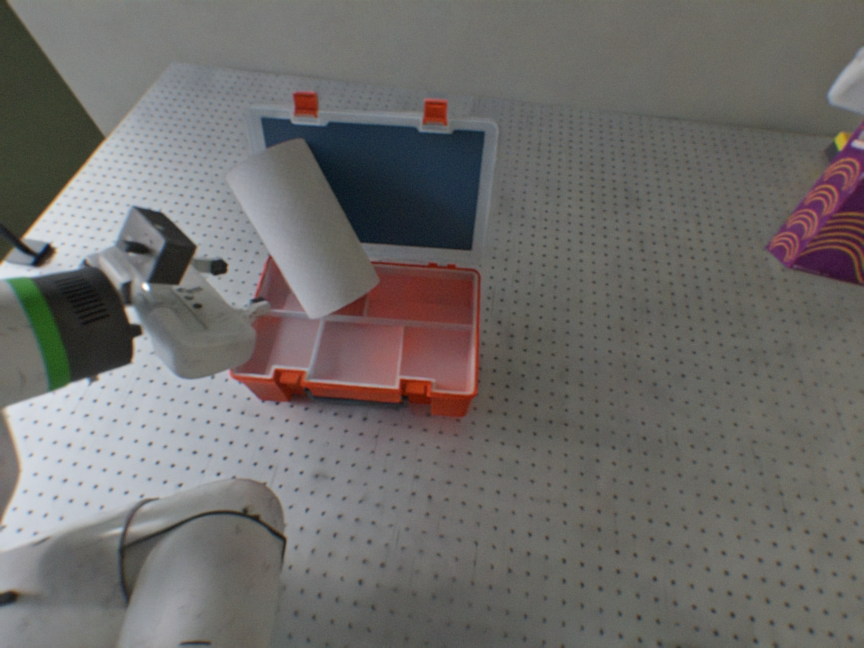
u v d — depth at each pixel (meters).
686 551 0.641
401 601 0.607
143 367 0.781
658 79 1.118
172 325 0.410
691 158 1.075
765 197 1.010
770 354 0.805
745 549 0.643
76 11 1.219
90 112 1.520
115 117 1.520
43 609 0.391
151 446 0.711
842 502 0.677
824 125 1.146
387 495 0.676
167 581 0.357
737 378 0.780
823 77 1.051
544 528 0.655
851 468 0.703
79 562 0.409
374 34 1.140
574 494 0.679
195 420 0.733
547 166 1.056
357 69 1.228
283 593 0.610
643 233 0.951
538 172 1.045
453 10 1.061
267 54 1.234
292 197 0.596
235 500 0.452
